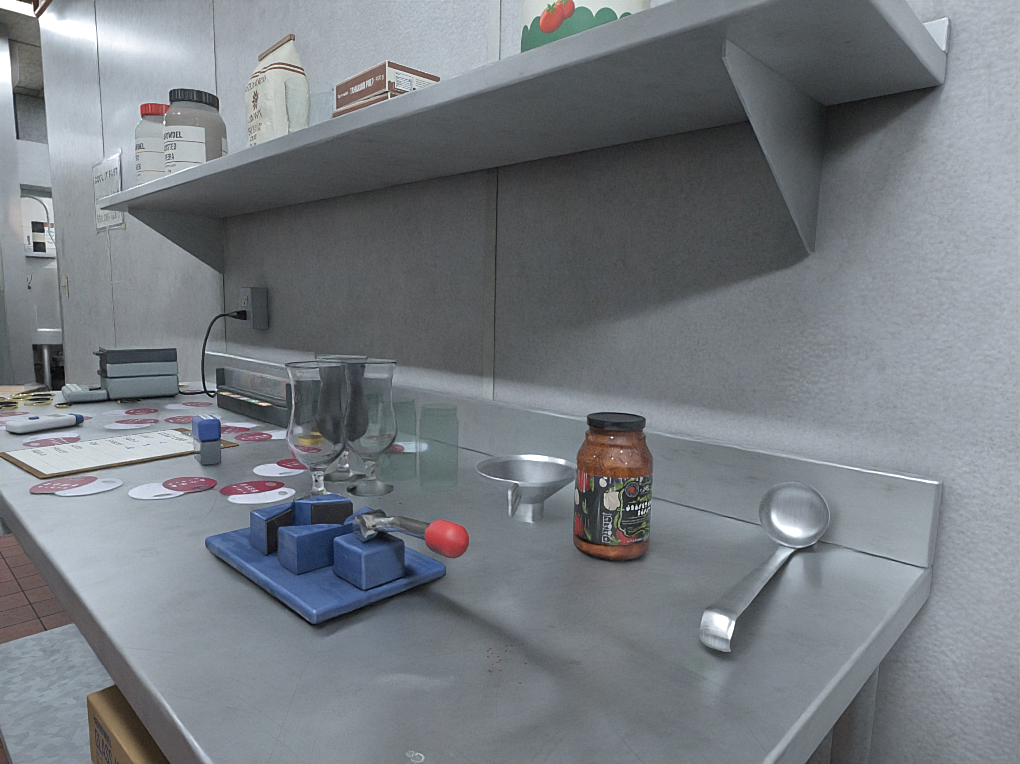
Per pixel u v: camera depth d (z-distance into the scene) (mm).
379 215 1406
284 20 1621
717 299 877
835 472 764
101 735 1280
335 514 717
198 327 2187
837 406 780
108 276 2880
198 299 2167
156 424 1401
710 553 738
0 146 4198
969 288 679
